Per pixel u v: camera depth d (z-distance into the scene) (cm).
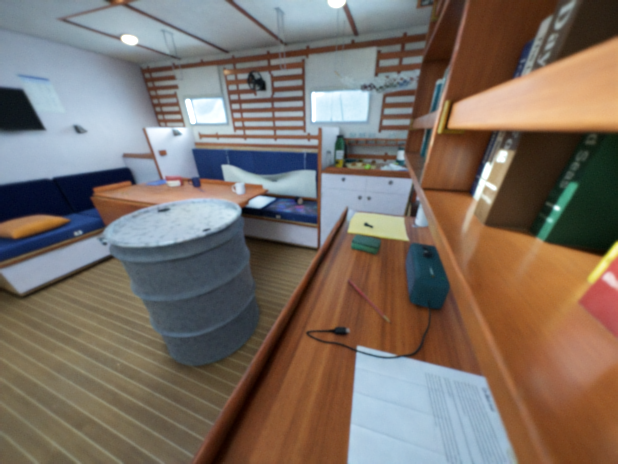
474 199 29.3
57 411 105.2
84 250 202.8
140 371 121.8
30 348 135.3
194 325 110.0
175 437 95.9
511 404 8.0
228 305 117.1
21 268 168.7
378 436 29.0
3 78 181.2
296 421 30.6
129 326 149.4
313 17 157.4
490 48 25.3
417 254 55.4
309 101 222.7
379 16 156.5
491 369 9.5
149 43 205.8
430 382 35.1
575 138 16.6
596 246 17.1
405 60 182.7
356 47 189.2
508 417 8.1
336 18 158.9
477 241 18.5
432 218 23.9
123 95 259.7
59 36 192.2
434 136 31.1
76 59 218.8
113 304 168.2
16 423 101.3
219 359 126.9
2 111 176.8
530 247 17.5
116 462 89.1
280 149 252.7
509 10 23.6
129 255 87.8
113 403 107.9
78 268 203.6
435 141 31.3
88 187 233.8
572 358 9.2
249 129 258.9
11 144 189.5
